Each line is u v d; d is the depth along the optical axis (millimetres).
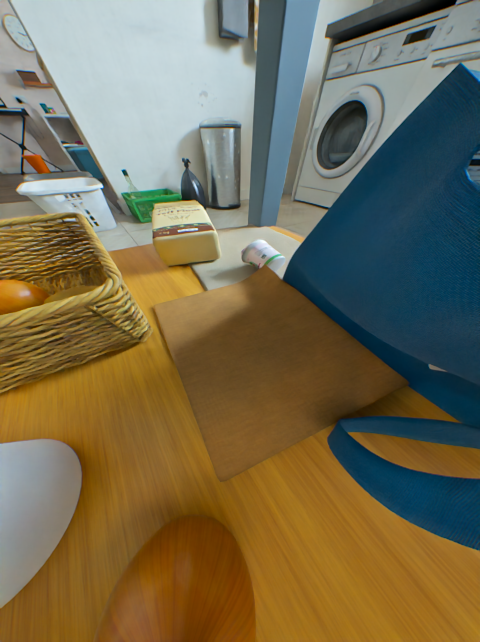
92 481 138
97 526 122
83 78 847
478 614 99
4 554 88
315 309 242
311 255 173
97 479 139
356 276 108
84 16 740
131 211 1288
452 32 680
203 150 1176
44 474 118
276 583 106
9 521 92
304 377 194
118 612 75
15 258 291
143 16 796
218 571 84
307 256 180
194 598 74
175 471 142
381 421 148
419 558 112
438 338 84
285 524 122
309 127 1223
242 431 158
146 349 225
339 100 1021
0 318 115
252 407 172
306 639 94
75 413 173
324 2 992
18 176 2879
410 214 71
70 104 886
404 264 70
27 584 106
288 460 146
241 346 223
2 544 88
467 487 65
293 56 277
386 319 93
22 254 291
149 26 820
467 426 109
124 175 1114
